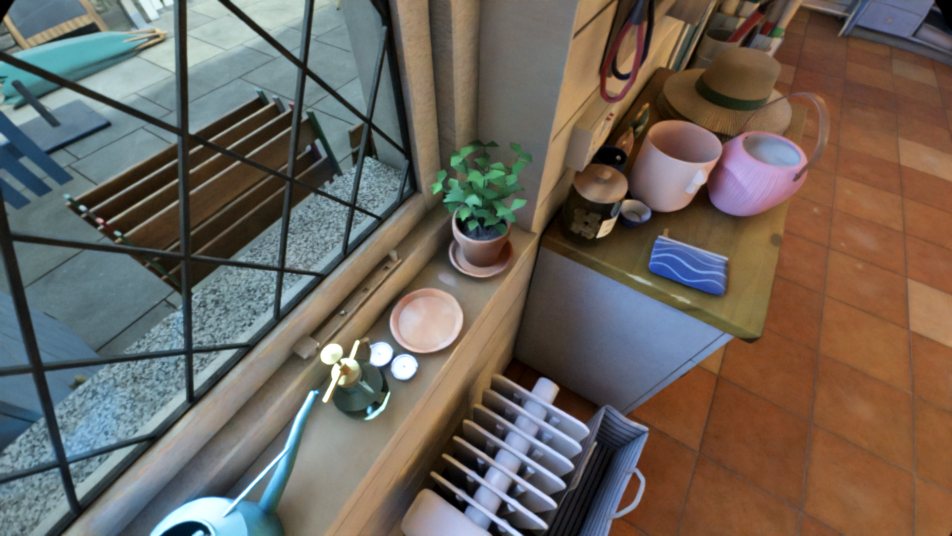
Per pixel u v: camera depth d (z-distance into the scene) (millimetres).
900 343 1543
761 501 1215
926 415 1375
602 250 791
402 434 601
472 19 472
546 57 474
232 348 448
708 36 2176
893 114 2527
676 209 828
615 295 839
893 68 2908
